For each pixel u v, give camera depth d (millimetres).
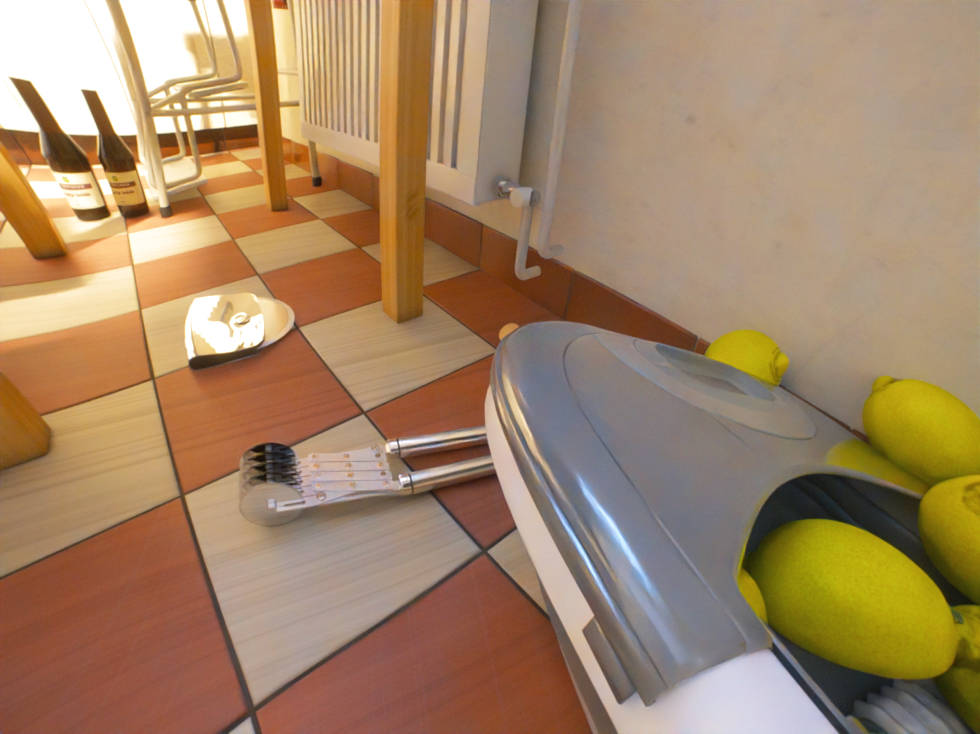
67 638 255
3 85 1084
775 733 76
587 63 503
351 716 239
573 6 411
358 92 732
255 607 286
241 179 1206
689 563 107
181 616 271
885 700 213
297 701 242
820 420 328
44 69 1108
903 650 181
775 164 383
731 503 143
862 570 192
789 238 396
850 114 324
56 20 1091
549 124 583
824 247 372
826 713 86
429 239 881
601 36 475
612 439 151
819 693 86
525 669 275
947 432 292
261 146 904
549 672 274
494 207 723
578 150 562
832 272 373
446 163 606
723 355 427
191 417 430
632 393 198
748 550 311
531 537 141
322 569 321
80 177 821
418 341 590
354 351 558
